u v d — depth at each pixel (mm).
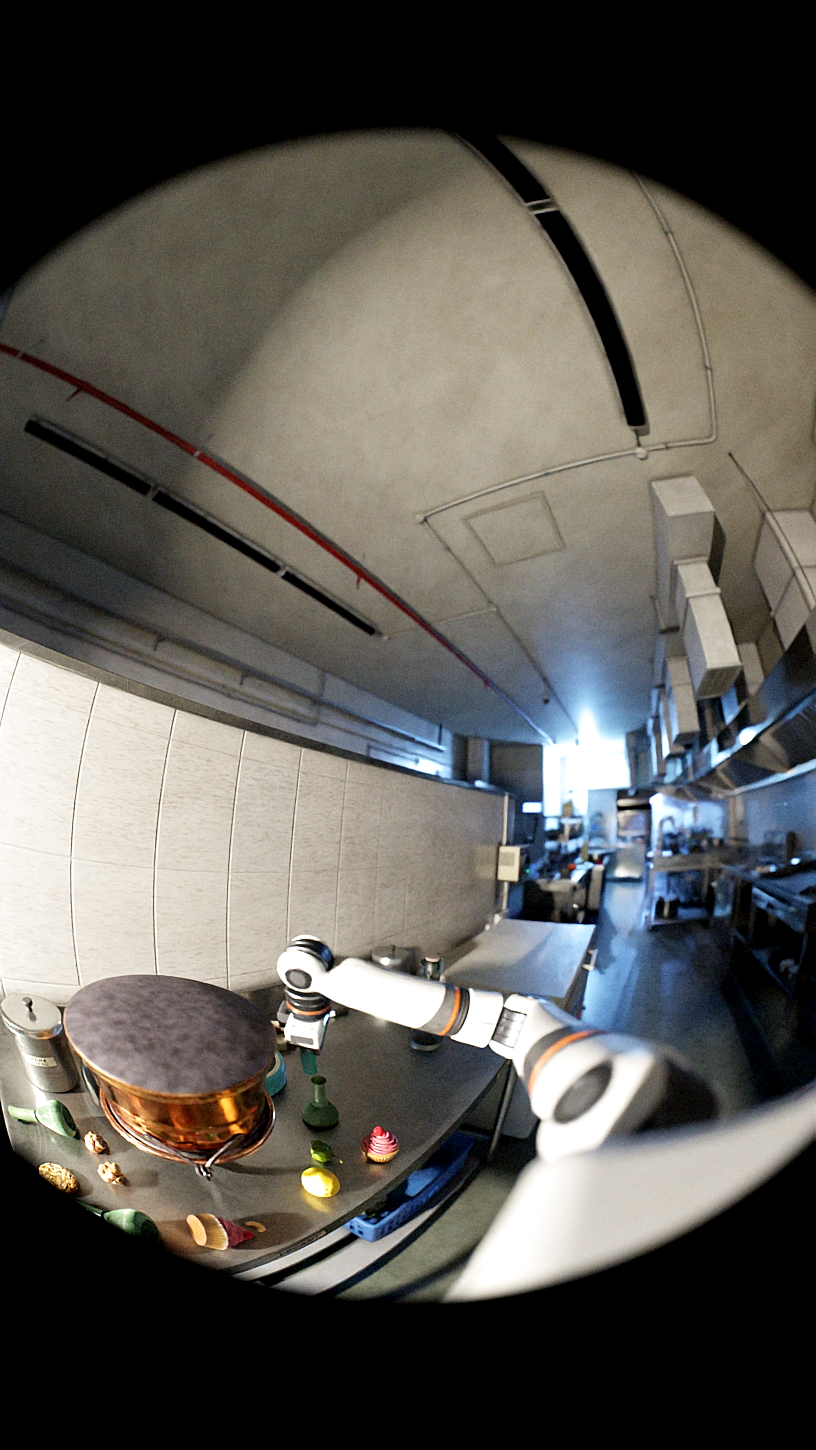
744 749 2433
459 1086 479
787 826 2198
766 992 1079
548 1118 97
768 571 1632
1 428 659
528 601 3109
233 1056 241
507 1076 731
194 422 1369
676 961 2223
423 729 7059
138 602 2821
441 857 1614
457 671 4787
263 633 4013
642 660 3895
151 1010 261
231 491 1965
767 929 1711
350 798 1171
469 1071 536
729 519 1600
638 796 11674
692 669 1976
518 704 5885
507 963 1240
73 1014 179
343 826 1126
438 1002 349
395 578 2963
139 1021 227
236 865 789
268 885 855
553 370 1088
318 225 378
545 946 1413
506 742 8631
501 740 8457
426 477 1912
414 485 1982
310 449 1700
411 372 1217
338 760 1147
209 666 3525
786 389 497
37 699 436
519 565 2647
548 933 1612
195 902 672
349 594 3226
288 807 958
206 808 750
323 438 1628
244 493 1999
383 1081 495
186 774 720
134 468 1572
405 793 1434
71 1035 146
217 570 2825
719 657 1532
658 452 1364
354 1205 138
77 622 2267
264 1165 190
